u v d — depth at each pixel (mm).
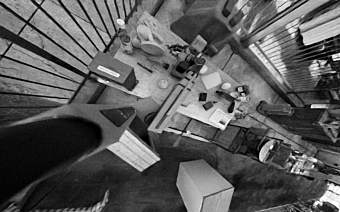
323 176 2283
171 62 708
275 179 3900
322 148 4702
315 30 1222
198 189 1288
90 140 84
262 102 2417
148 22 533
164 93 735
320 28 1189
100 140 101
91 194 1405
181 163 1869
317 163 2347
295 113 2234
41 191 1183
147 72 662
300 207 5729
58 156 53
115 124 137
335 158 4798
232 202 2978
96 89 1087
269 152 1287
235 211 3169
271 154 1389
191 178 1483
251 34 1525
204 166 1831
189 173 1596
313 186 6738
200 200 1213
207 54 1619
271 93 2592
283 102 2922
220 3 994
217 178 1531
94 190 1410
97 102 1215
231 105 998
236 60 1916
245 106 2299
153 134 638
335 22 1098
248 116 2418
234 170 2667
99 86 1099
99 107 138
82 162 1283
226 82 941
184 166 1779
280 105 2095
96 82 1069
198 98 858
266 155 1273
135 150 355
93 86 1068
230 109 990
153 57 657
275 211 4718
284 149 1689
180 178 1810
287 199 5059
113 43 988
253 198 3484
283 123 2730
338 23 1100
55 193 1240
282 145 1693
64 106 87
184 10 1262
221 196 1297
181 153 1867
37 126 59
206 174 1605
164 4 1273
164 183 1859
